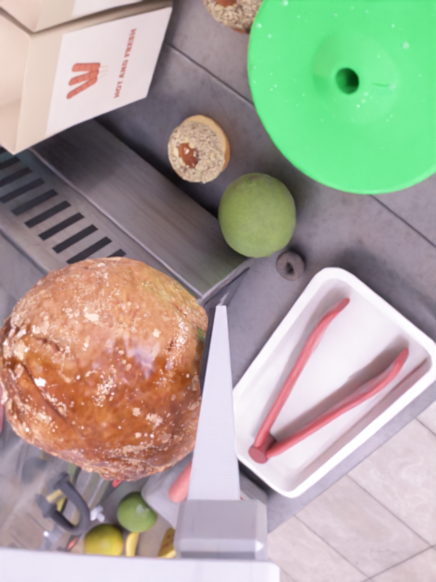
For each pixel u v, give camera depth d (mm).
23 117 430
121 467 176
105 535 1050
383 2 333
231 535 107
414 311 502
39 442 175
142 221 524
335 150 399
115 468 177
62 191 514
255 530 107
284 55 386
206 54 497
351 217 495
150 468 184
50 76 425
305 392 625
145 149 590
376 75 351
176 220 539
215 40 485
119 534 1070
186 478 795
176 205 551
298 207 520
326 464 628
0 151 517
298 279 559
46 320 168
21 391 169
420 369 516
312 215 516
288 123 407
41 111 443
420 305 496
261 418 687
